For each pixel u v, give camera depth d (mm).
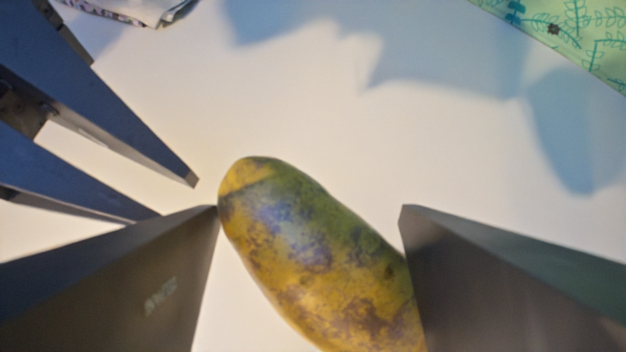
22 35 85
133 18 385
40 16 88
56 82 91
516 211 269
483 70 335
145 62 369
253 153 307
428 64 342
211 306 251
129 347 55
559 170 282
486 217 269
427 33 361
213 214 112
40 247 279
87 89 97
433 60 344
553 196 272
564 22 314
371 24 371
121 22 405
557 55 341
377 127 312
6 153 83
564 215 265
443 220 87
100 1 375
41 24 89
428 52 349
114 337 50
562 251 56
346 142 307
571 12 301
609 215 261
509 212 269
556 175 281
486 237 68
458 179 285
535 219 265
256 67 353
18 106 124
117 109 102
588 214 263
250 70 351
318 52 357
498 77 330
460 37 357
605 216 261
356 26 371
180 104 338
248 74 349
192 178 120
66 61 93
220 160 306
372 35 364
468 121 309
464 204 275
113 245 61
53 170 90
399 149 301
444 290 78
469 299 65
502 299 53
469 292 65
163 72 359
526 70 333
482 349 59
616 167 280
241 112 328
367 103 324
